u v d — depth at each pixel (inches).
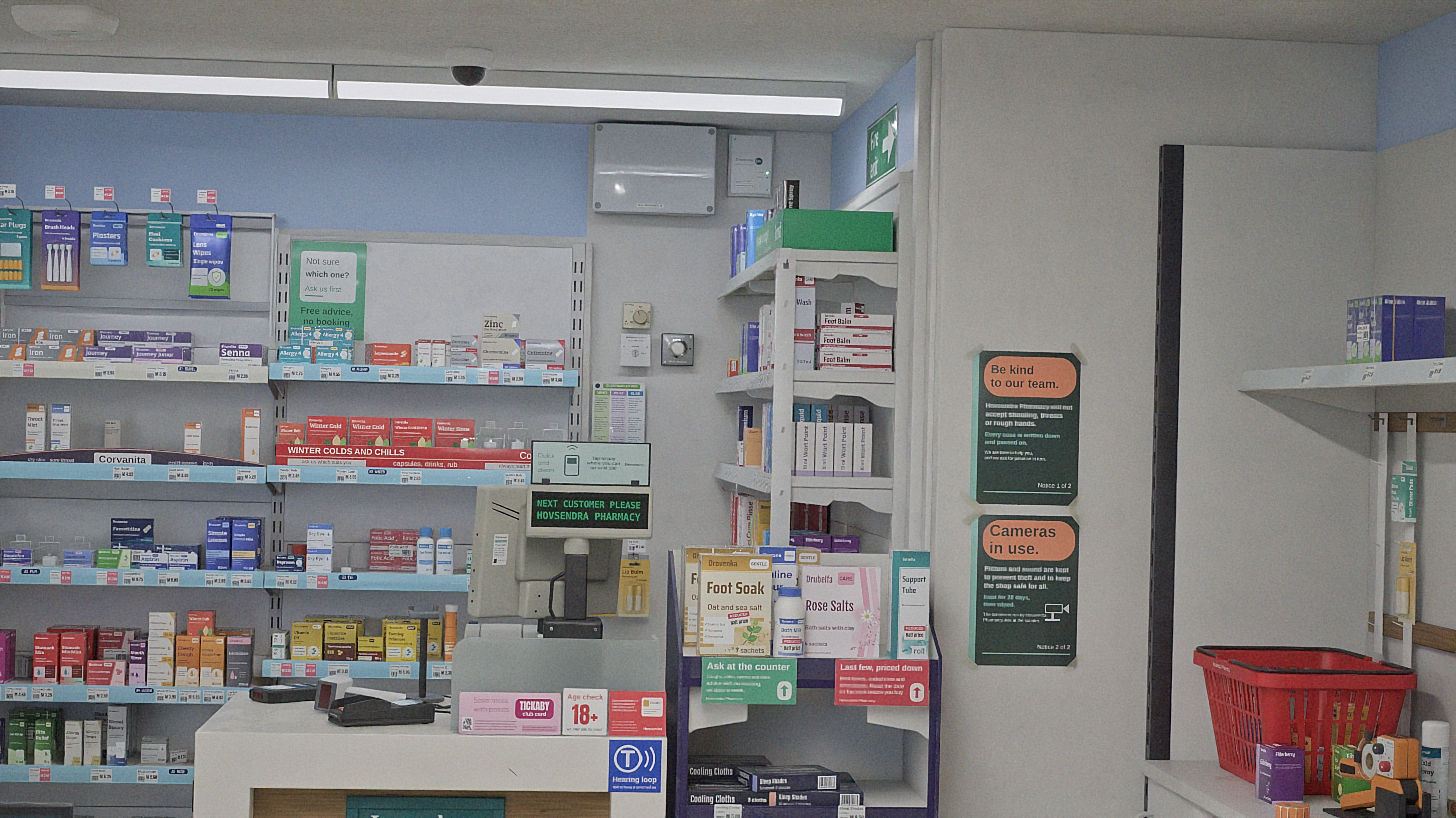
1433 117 165.70
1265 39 176.09
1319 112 176.49
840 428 186.09
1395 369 143.25
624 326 236.20
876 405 196.20
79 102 228.59
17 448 230.88
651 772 162.52
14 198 231.87
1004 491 174.30
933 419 175.90
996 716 174.29
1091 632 174.93
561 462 169.97
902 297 185.65
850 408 197.56
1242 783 162.76
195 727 232.40
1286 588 174.59
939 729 165.70
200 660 222.13
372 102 223.95
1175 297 173.85
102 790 231.59
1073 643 174.76
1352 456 175.04
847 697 164.80
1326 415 174.87
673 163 232.74
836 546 185.88
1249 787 160.98
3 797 230.74
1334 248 174.93
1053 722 174.67
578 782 162.12
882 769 179.62
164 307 231.02
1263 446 174.44
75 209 230.11
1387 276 172.36
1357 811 149.82
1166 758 173.78
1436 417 161.06
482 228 235.95
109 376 220.51
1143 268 175.28
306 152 234.40
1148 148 175.32
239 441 232.79
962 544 174.07
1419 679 164.33
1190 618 173.94
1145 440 175.29
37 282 231.05
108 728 221.69
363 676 222.67
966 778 174.09
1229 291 174.21
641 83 202.08
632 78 202.01
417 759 161.15
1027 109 174.51
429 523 234.44
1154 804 171.53
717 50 187.81
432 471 223.25
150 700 220.91
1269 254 174.48
